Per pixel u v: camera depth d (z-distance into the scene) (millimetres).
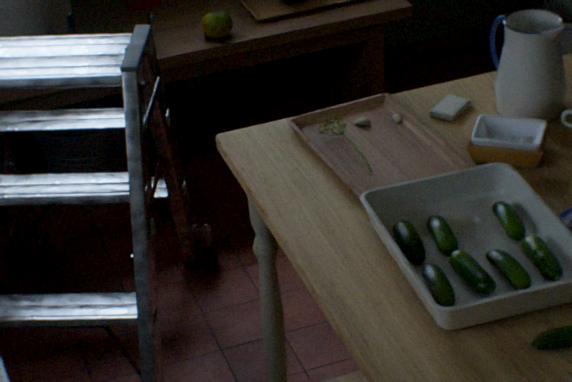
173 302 3218
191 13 3546
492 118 2211
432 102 2368
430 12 4145
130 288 3279
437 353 1770
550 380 1710
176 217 3148
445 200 2075
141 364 2705
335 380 2626
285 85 4089
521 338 1786
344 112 2337
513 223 1975
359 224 2048
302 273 1962
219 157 3799
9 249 3310
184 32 3446
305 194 2132
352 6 3520
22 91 3243
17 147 3882
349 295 1893
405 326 1824
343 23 3457
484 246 1971
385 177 2145
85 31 3490
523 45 2214
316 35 3447
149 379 2710
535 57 2220
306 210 2091
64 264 3386
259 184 2167
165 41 3407
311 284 1927
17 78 2615
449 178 2064
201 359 3025
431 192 2064
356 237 2018
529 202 2008
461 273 1885
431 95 2391
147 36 2704
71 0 3672
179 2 3613
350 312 1859
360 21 3471
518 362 1744
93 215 3577
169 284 3283
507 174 2072
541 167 2157
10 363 3056
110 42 2730
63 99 3345
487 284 1844
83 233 3504
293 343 3053
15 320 2712
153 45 2779
